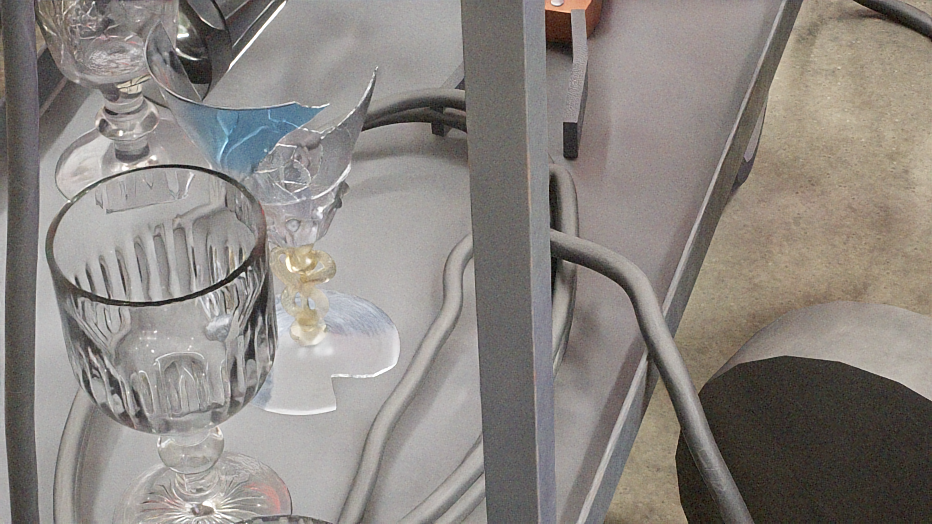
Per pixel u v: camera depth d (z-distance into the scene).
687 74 1.153
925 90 1.355
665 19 1.189
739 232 1.267
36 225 0.676
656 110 1.132
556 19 1.166
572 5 1.165
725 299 1.227
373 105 1.097
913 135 1.324
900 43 1.391
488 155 0.720
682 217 1.071
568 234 1.031
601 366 0.999
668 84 1.148
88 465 0.967
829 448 0.935
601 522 0.928
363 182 1.100
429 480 0.952
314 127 1.133
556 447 0.964
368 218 1.079
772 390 0.938
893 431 0.906
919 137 1.323
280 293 1.043
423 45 1.180
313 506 0.944
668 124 1.124
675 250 1.054
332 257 1.060
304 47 1.183
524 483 0.810
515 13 0.682
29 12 0.643
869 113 1.341
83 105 1.154
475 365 1.003
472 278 1.045
